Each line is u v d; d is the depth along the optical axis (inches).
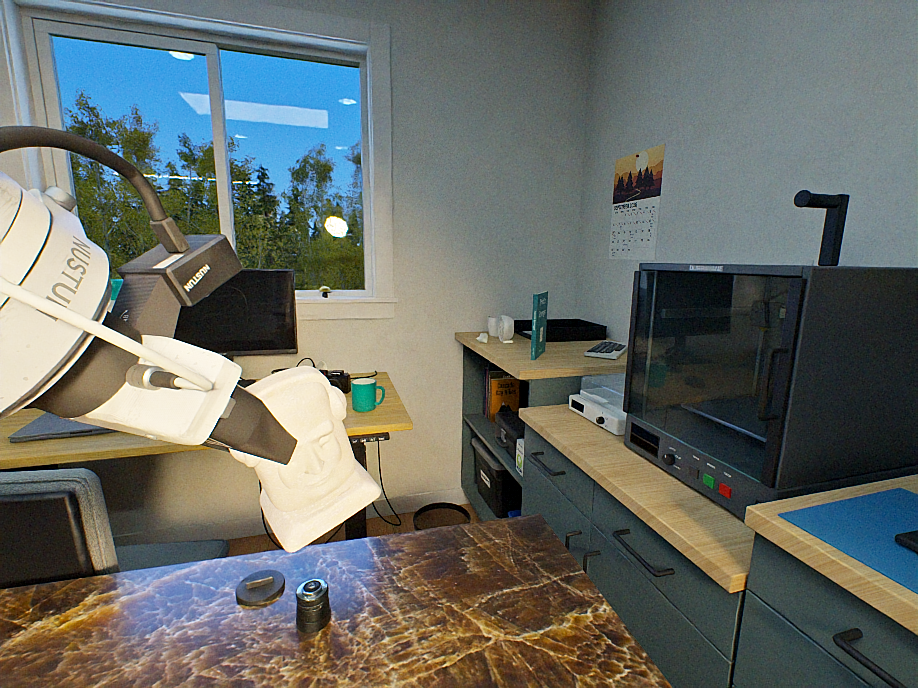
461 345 85.24
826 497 26.52
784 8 47.65
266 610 24.76
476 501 83.46
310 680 20.71
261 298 66.54
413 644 22.73
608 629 23.84
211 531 77.48
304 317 75.52
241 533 79.04
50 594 25.67
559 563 28.96
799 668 23.82
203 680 20.63
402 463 86.12
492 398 81.60
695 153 59.79
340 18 69.01
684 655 31.81
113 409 7.92
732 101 54.11
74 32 63.52
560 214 86.26
